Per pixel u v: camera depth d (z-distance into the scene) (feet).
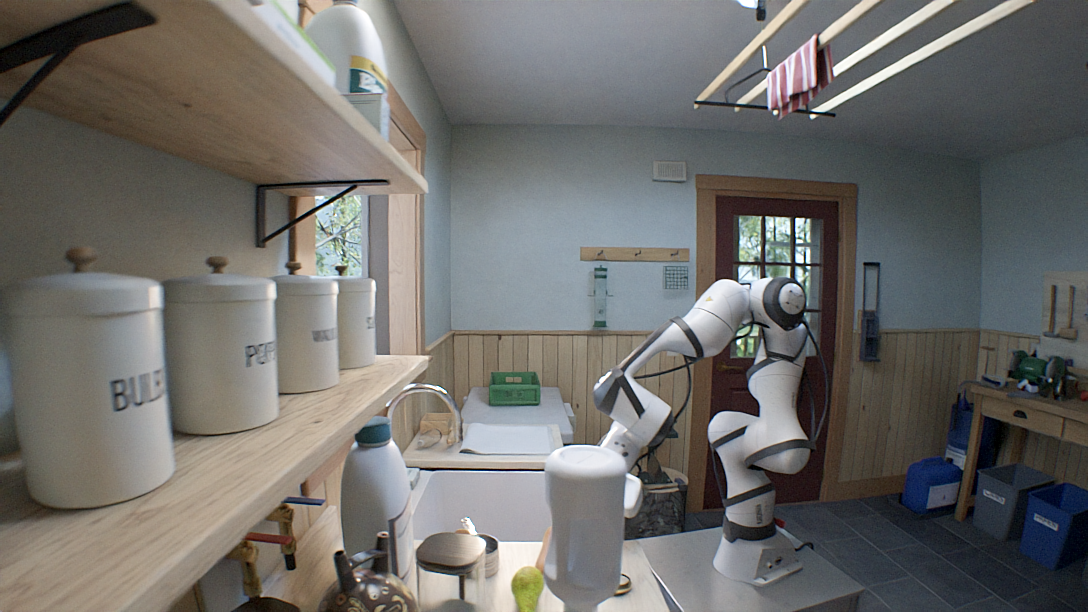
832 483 9.469
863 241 9.154
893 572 6.607
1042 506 5.838
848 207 9.053
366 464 2.478
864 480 9.463
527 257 9.185
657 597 2.480
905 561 6.845
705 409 9.343
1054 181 6.924
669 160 9.052
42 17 0.605
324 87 1.258
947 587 5.869
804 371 3.409
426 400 6.731
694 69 6.327
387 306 6.297
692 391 9.341
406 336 6.262
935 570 6.391
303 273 2.841
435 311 7.627
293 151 1.761
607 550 2.005
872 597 6.083
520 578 2.445
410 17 5.028
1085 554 5.276
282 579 2.277
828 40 3.018
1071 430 5.414
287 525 2.292
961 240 9.142
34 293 0.695
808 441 3.082
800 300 3.151
